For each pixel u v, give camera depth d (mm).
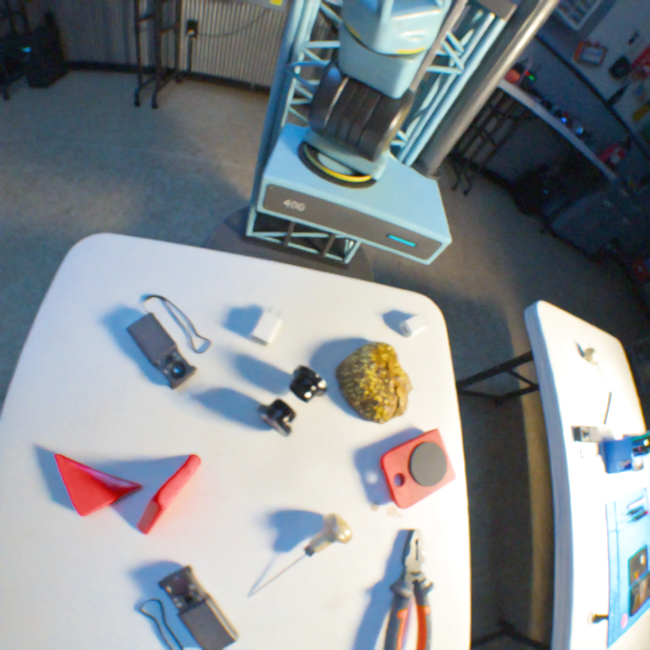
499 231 2064
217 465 292
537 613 828
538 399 1390
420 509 340
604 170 1639
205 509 266
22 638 126
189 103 1558
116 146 1205
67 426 248
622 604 342
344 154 467
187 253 395
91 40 1269
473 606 794
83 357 286
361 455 351
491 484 1065
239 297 393
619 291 2871
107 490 226
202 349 344
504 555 928
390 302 480
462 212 1967
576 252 2684
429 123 485
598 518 429
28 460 215
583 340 685
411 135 519
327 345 405
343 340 418
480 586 841
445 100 437
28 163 981
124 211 1063
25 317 747
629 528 444
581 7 977
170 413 299
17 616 136
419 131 506
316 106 364
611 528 426
